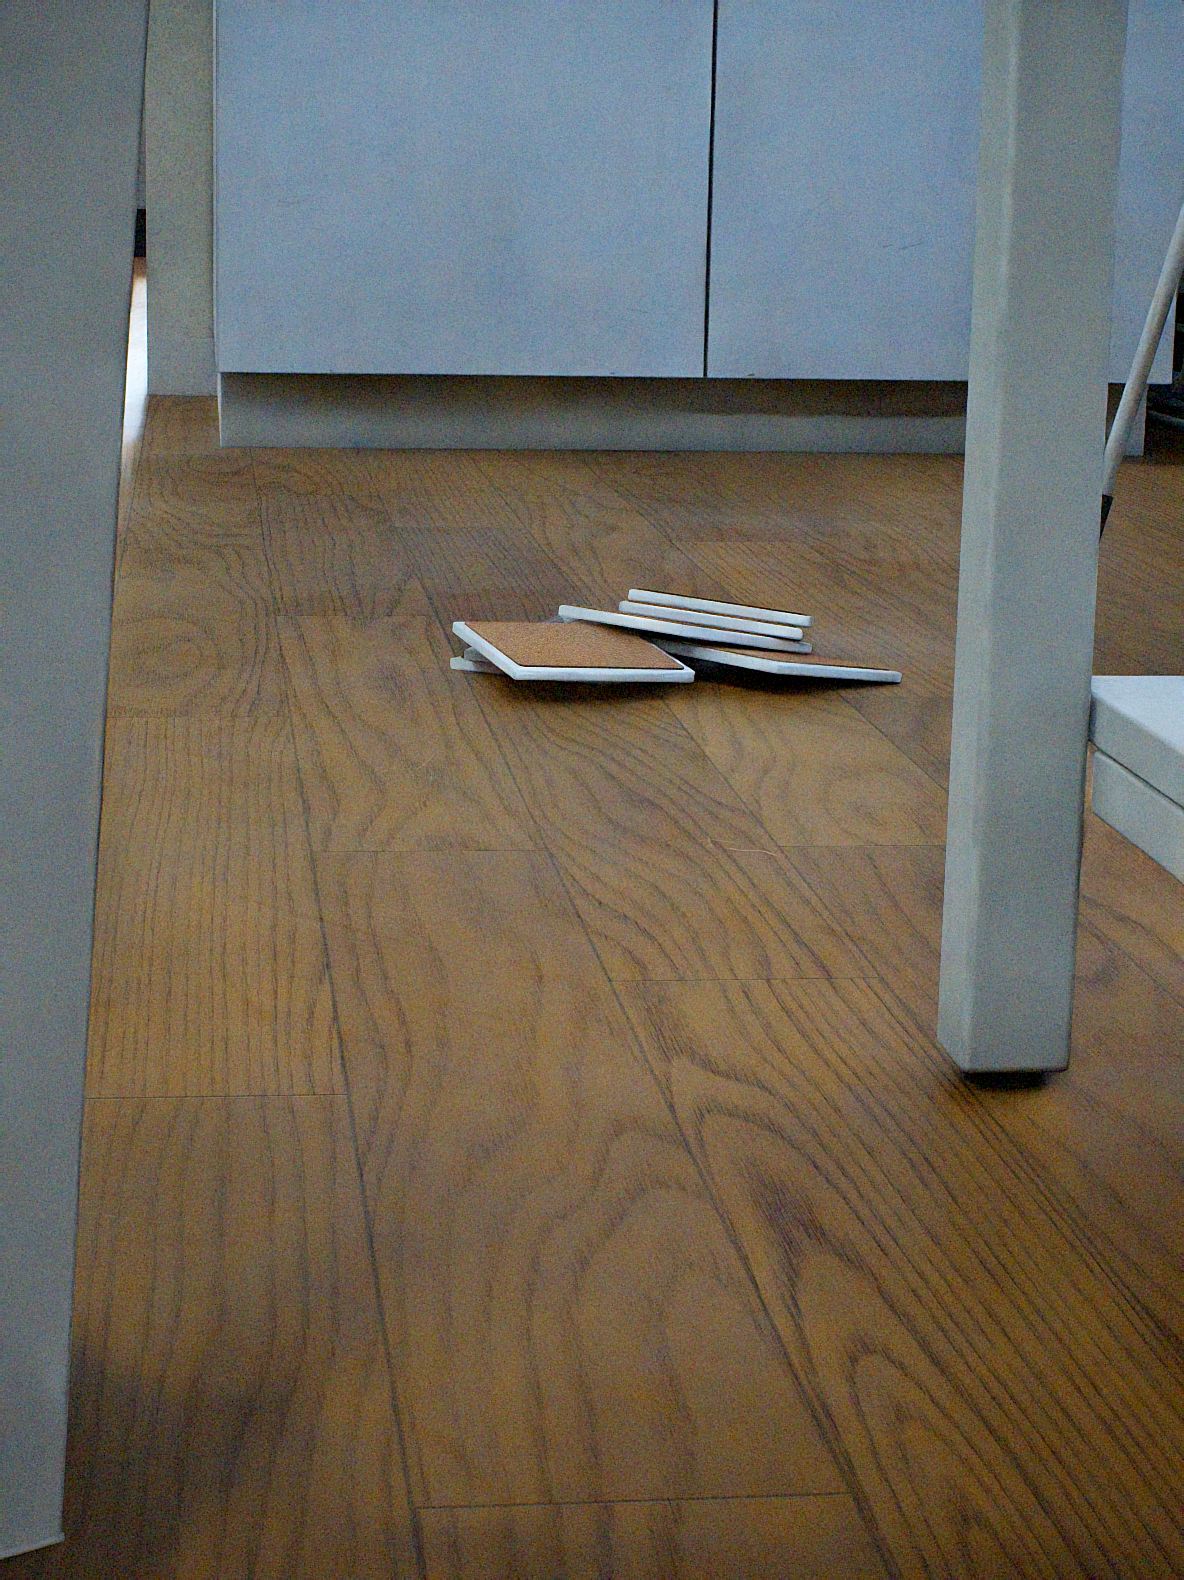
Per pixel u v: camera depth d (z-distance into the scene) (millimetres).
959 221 2700
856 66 2660
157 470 2540
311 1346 736
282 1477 664
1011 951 932
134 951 1080
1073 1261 803
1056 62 875
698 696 1587
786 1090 941
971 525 922
